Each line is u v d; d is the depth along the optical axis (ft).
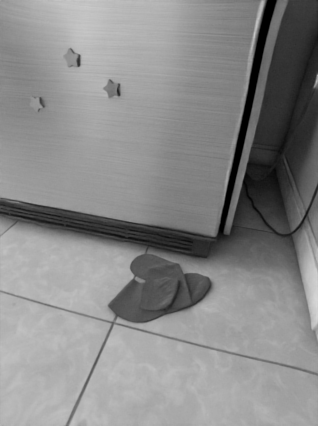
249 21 1.304
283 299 2.135
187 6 1.332
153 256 2.472
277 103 3.883
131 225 2.268
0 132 2.061
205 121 1.633
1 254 2.419
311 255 2.208
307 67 3.472
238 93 1.501
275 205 3.350
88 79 1.664
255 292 2.186
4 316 1.894
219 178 1.820
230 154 1.712
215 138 1.676
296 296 2.164
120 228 2.455
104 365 1.650
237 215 3.125
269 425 1.429
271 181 3.913
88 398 1.488
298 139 3.356
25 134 2.014
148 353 1.729
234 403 1.498
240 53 1.387
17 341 1.745
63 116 1.852
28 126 1.967
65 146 1.986
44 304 2.010
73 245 2.568
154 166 1.892
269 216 3.135
